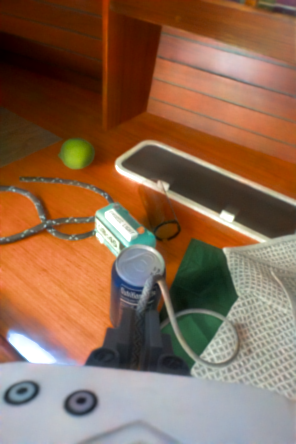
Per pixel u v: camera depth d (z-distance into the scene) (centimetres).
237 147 73.0
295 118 65.7
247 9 40.2
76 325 35.1
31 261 40.9
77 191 53.1
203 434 6.1
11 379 7.1
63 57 86.0
